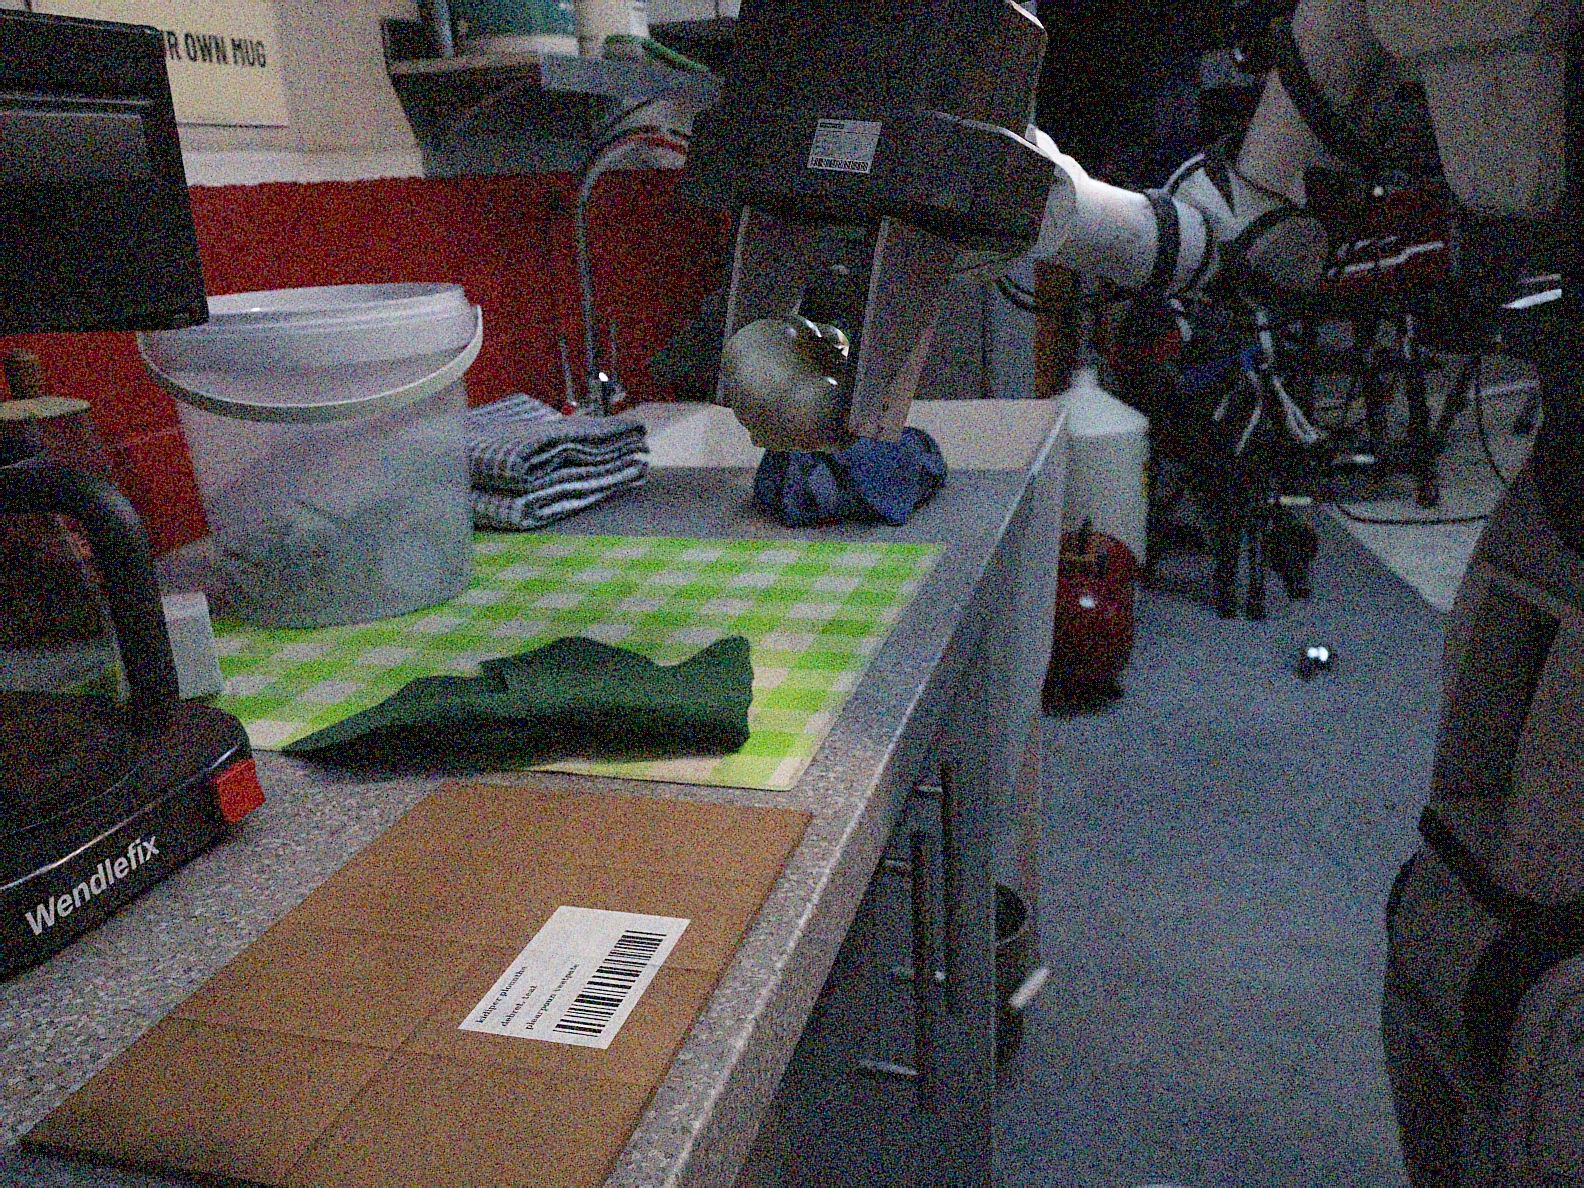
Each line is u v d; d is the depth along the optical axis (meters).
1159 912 2.180
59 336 0.934
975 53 0.362
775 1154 0.602
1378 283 4.331
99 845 0.494
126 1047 0.430
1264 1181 1.603
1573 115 0.700
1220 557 3.839
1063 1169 1.639
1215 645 3.336
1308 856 2.328
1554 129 0.714
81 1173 0.375
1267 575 3.857
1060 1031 1.897
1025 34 0.376
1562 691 0.804
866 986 0.772
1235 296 1.054
